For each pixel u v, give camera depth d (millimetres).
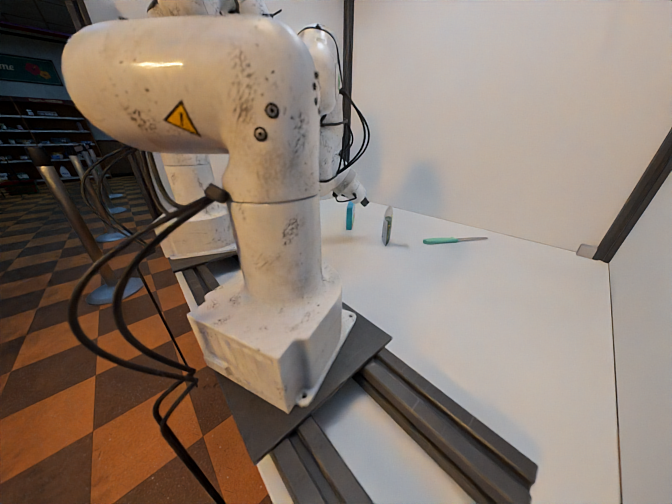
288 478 156
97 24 128
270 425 181
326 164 445
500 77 581
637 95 438
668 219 335
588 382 260
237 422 182
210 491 254
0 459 726
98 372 1013
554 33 491
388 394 216
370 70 847
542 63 519
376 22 773
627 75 439
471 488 170
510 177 632
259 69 121
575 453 200
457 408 198
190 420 842
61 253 2089
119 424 826
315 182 173
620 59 439
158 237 145
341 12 819
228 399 199
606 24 438
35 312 1364
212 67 119
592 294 414
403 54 741
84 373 1007
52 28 4938
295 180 154
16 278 1702
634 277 352
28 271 1795
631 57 429
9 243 2289
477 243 622
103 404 889
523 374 270
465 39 609
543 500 173
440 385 257
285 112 131
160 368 1035
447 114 701
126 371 1019
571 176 542
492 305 385
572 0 459
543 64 518
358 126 970
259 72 121
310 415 193
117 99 130
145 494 661
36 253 2086
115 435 795
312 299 208
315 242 193
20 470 703
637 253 387
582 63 476
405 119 806
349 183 539
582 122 502
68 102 5307
